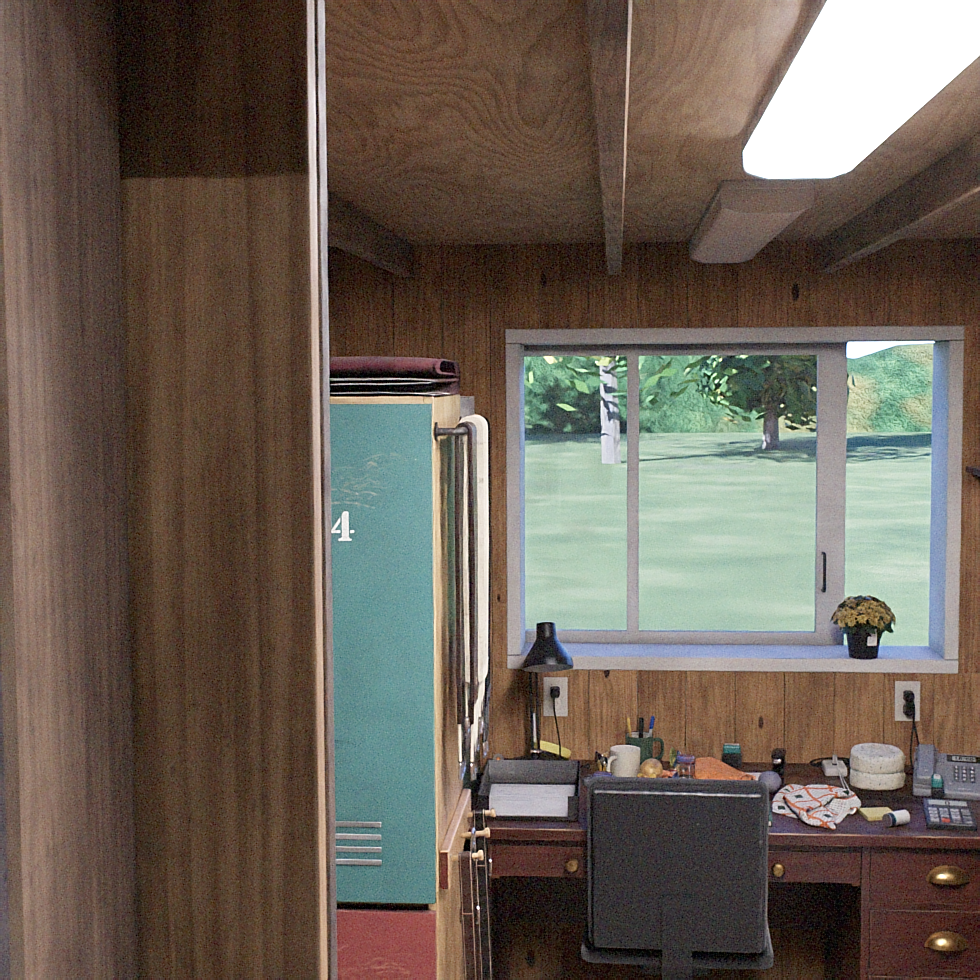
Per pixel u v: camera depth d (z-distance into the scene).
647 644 4.442
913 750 4.208
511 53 1.736
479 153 2.505
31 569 0.575
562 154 2.521
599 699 4.270
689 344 4.394
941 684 4.188
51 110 0.595
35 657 0.579
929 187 2.676
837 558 4.405
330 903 0.737
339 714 2.519
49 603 0.594
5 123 0.551
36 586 0.580
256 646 0.708
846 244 3.643
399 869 2.530
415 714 2.508
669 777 3.673
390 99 2.018
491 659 4.287
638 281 4.176
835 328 4.135
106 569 0.660
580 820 3.682
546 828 3.620
